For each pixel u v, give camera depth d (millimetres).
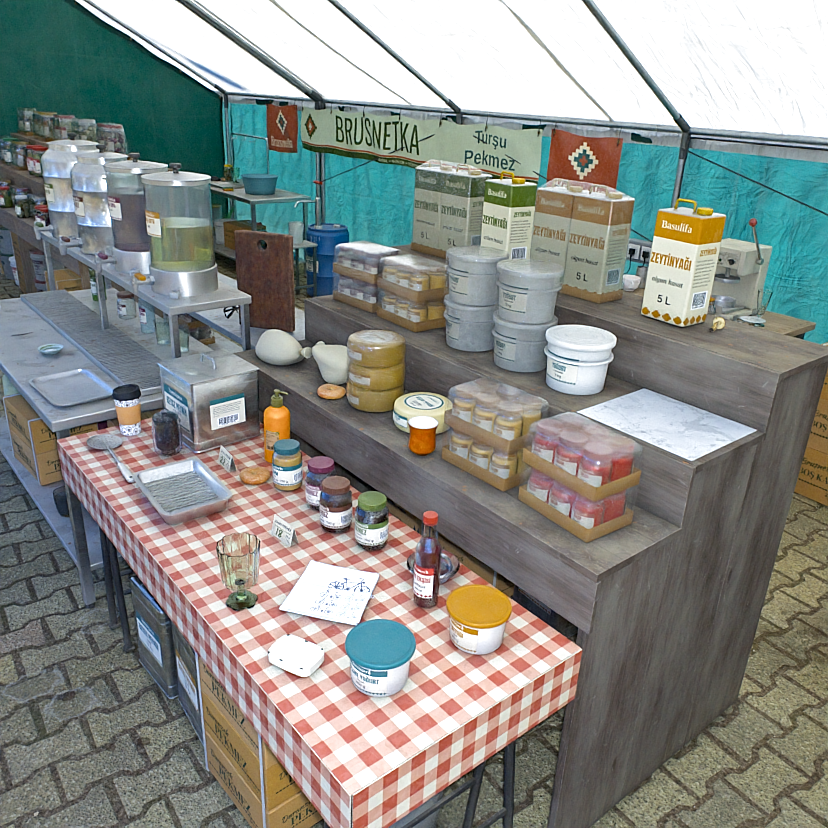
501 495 1861
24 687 2436
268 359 2624
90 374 2822
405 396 2234
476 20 4252
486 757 1516
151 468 2191
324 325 2779
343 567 1840
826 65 3256
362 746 1363
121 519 2022
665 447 1779
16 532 3243
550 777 2207
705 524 1879
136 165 2885
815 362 1936
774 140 4059
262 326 3196
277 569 1842
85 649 2608
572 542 1681
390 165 6741
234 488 2195
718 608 2128
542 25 4047
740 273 3740
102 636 2671
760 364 1873
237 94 8403
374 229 7108
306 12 5279
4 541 3178
